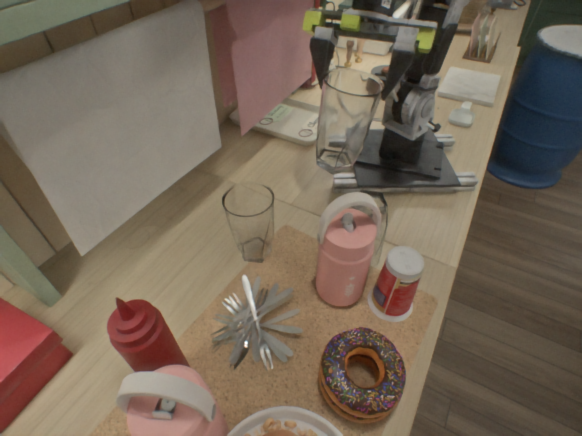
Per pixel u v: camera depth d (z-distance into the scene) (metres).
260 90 0.694
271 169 0.799
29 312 0.557
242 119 0.674
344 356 0.433
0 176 0.513
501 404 1.290
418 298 0.563
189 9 0.475
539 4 2.903
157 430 0.302
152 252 0.638
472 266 1.715
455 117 0.935
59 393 0.473
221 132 0.906
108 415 0.451
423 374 0.484
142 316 0.351
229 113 0.946
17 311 0.477
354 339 0.447
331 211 0.431
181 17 0.467
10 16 0.268
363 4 0.429
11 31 0.272
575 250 1.775
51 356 0.473
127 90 0.428
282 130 0.900
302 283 0.585
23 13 0.275
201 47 0.517
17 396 0.445
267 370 0.487
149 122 0.482
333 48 0.477
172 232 0.670
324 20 0.472
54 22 0.296
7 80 0.327
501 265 1.717
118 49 0.405
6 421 0.442
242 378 0.481
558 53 1.664
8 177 0.523
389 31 0.437
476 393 1.317
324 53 0.461
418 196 0.731
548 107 1.777
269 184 0.763
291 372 0.486
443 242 0.645
